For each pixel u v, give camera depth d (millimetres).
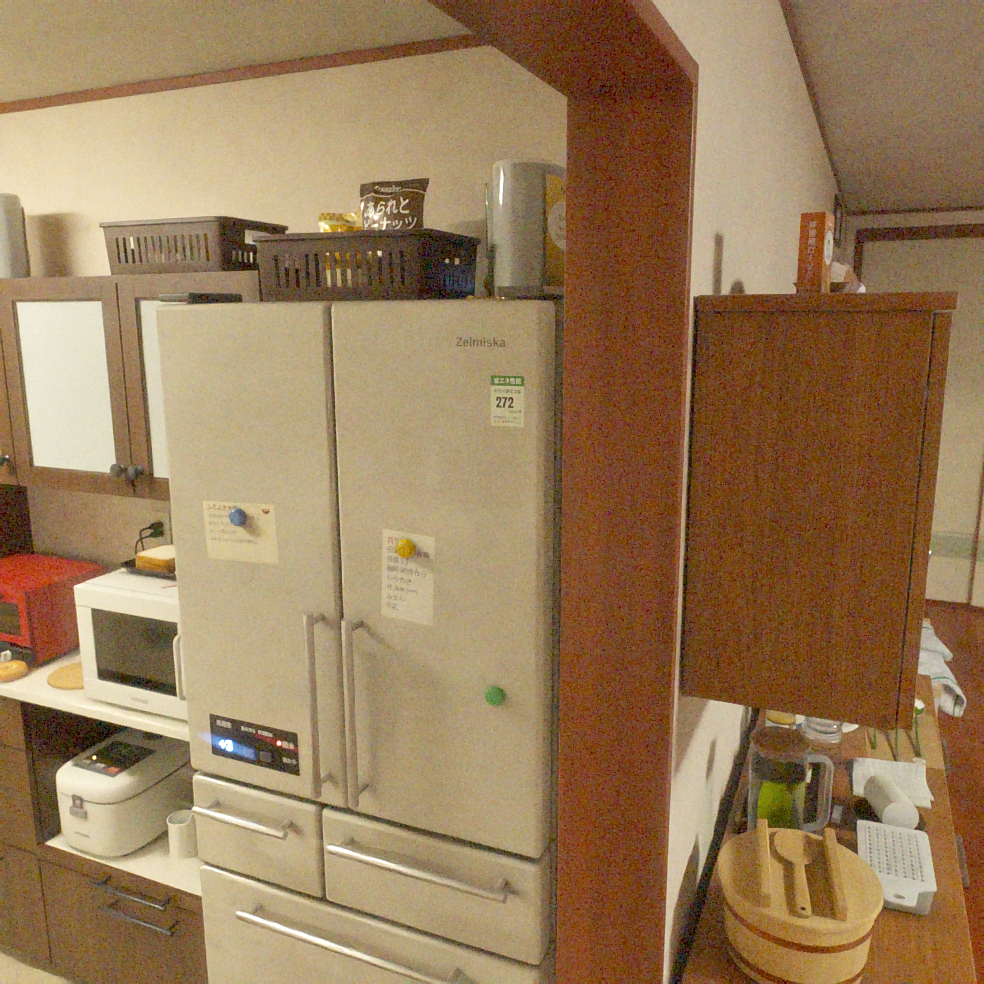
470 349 1203
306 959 1547
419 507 1282
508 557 1237
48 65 2074
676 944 1317
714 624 1132
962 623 5095
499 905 1354
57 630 2365
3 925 2428
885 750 1901
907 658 1045
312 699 1378
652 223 965
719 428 1084
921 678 2273
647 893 1120
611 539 1052
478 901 1369
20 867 2346
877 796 1607
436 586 1295
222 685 1510
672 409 994
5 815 2331
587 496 1055
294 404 1340
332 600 1379
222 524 1443
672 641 1045
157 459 2021
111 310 1985
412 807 1389
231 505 1428
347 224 1663
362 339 1270
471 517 1250
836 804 1694
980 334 5080
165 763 2306
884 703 1063
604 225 987
